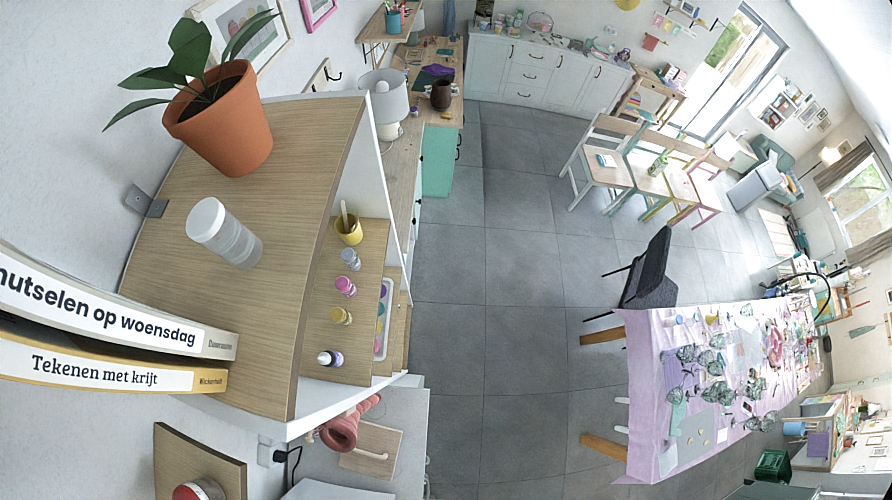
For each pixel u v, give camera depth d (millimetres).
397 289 959
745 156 2406
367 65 1261
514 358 1626
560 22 2007
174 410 276
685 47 1780
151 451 199
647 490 1153
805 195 2200
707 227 2200
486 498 1222
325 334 541
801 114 1559
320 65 748
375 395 609
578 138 2552
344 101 336
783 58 1153
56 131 89
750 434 1192
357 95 342
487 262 1902
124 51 147
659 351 940
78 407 104
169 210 252
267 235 244
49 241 100
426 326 1695
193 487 169
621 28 1880
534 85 2404
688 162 1806
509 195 2161
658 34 1785
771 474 769
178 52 103
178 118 200
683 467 684
